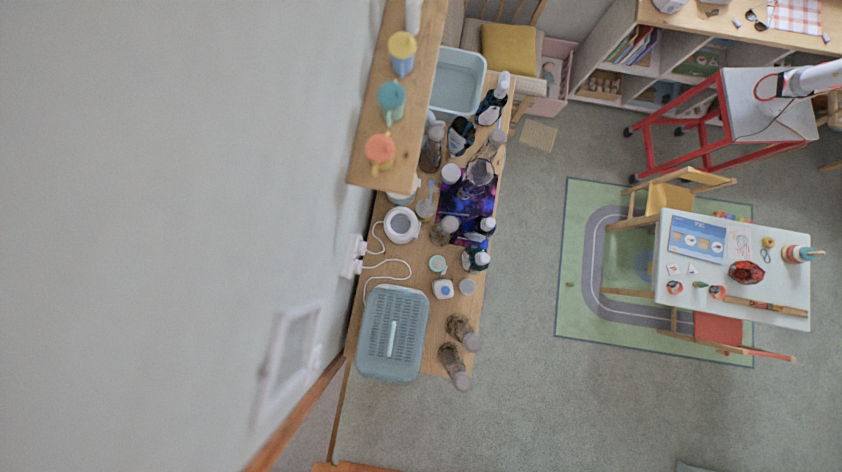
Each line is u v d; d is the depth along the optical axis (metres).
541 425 1.914
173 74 0.237
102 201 0.202
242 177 0.352
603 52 1.765
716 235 1.572
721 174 2.152
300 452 1.891
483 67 1.214
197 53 0.256
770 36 1.464
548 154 2.173
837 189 2.136
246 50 0.317
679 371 1.961
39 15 0.155
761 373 1.959
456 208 1.238
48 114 0.166
